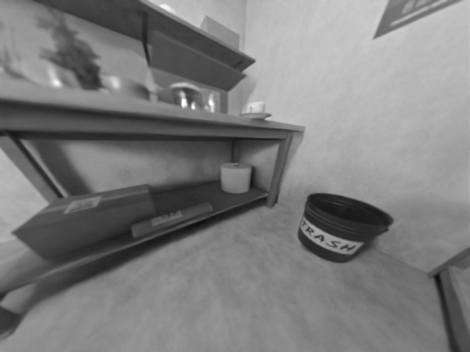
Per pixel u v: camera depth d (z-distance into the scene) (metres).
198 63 0.348
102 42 0.615
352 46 0.551
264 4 0.802
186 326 0.380
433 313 0.413
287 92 0.824
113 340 0.352
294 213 0.984
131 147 0.845
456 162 0.429
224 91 0.505
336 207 0.710
